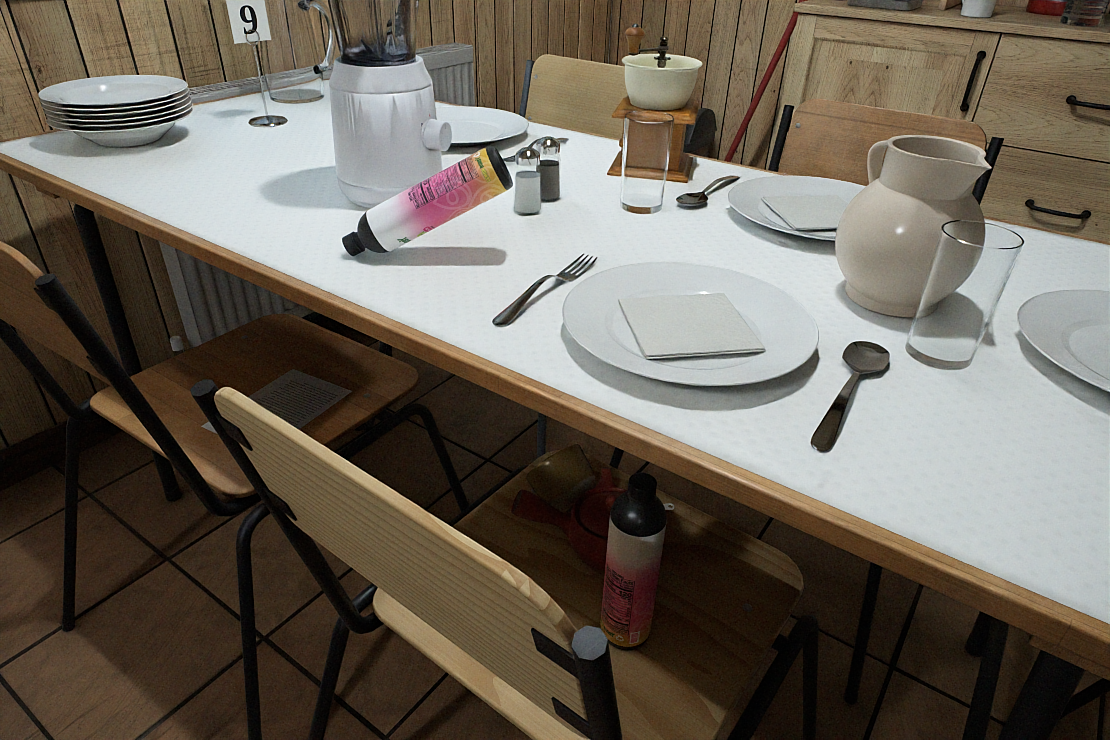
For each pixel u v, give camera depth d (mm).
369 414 1075
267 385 1130
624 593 696
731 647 751
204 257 882
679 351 669
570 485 864
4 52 1317
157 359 1764
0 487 1561
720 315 730
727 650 748
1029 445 586
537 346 698
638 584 687
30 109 1379
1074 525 510
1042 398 644
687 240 928
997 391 651
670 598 802
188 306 1693
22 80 1353
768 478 544
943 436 593
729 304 751
